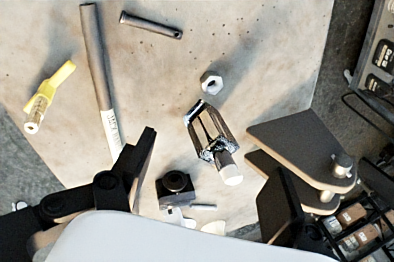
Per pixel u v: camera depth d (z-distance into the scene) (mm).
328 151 377
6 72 242
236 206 648
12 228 62
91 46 244
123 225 58
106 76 280
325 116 1911
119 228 56
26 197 1465
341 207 3744
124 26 260
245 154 492
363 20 1353
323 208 378
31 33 227
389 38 1261
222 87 363
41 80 265
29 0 205
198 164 469
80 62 270
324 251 95
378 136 2596
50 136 322
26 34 225
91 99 307
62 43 247
